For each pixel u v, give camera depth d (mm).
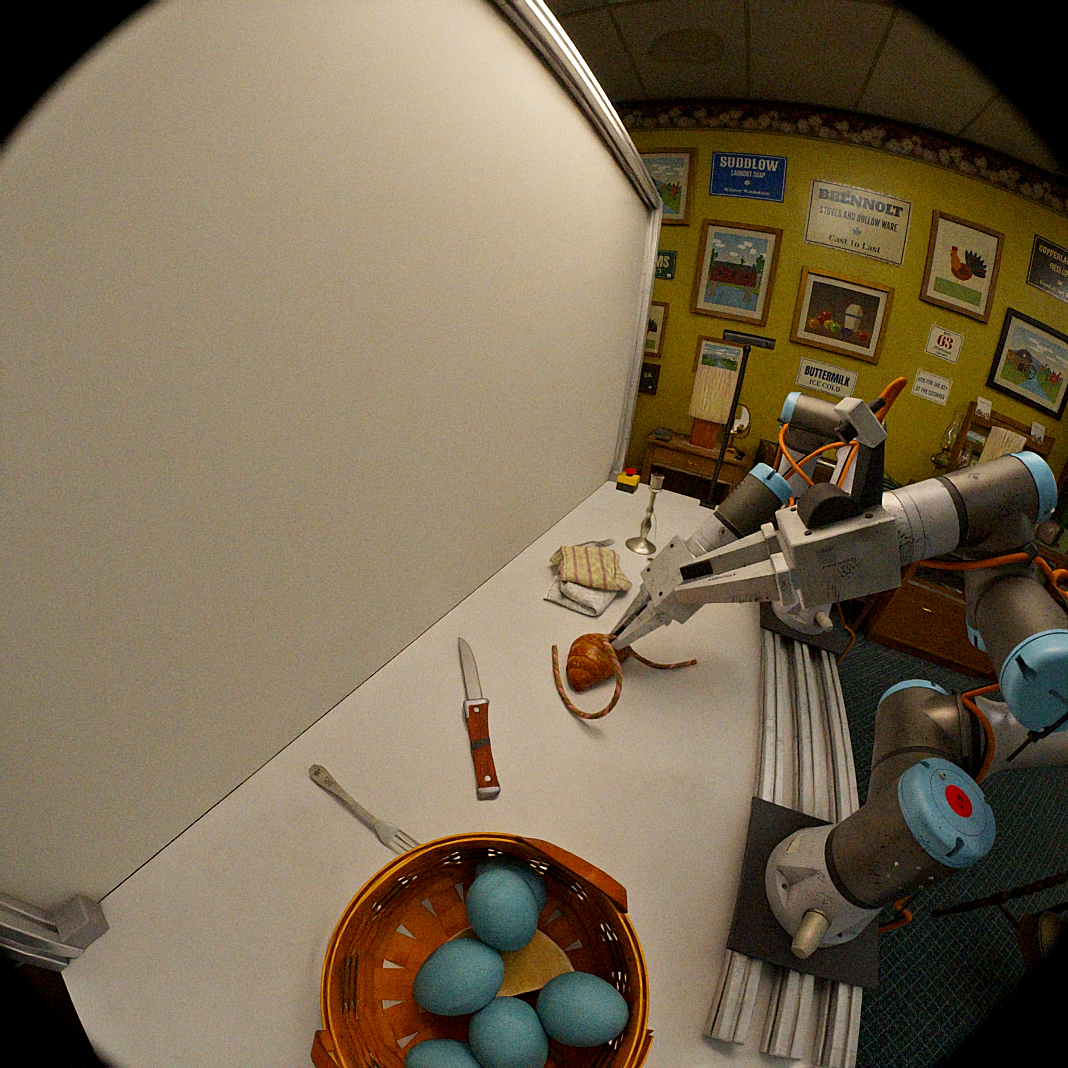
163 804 254
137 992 124
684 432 2256
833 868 208
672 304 1938
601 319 874
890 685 1423
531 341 630
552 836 353
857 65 612
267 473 305
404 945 239
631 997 170
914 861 144
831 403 472
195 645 277
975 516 171
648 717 503
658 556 529
